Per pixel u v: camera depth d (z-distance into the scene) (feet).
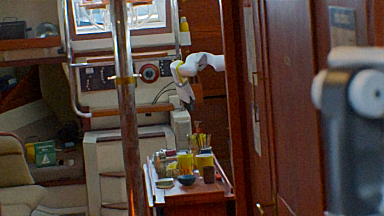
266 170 10.189
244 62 11.251
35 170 25.148
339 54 3.238
